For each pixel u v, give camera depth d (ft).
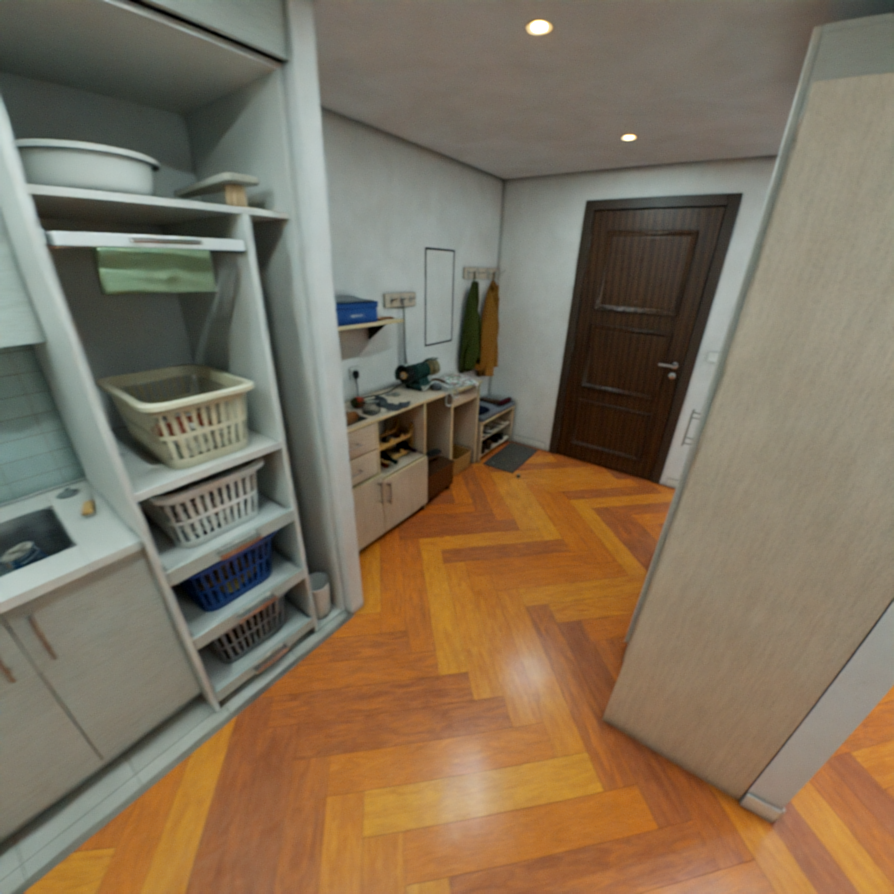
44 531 4.342
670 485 10.869
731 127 6.222
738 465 3.208
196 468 4.093
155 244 3.198
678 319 9.460
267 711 5.114
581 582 7.466
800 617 3.289
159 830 3.909
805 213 2.471
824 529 2.984
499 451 12.772
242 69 3.562
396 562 7.867
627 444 11.247
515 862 3.798
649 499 10.289
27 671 3.386
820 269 2.519
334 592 6.629
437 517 9.332
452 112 6.198
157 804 4.115
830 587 3.082
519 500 10.108
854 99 2.165
